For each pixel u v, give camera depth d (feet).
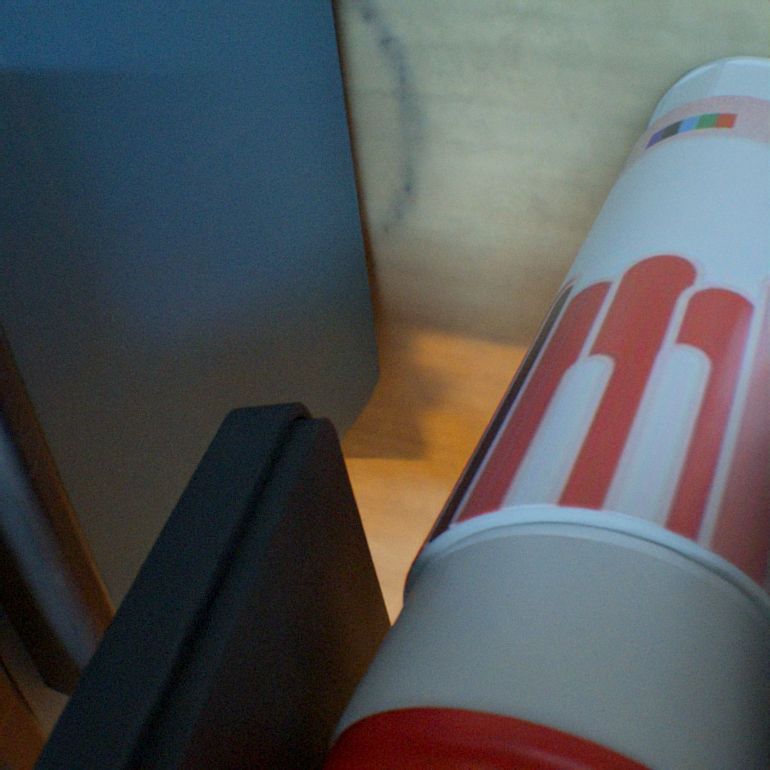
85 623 0.308
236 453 0.227
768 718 0.185
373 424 0.647
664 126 0.370
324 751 0.217
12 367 0.259
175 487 0.412
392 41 0.480
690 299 0.258
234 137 0.407
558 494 0.209
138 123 0.348
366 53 0.490
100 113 0.328
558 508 0.206
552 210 0.500
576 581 0.191
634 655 0.177
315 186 0.478
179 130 0.371
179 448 0.410
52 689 0.355
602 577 0.191
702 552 0.196
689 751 0.167
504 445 0.238
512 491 0.217
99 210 0.338
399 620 0.216
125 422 0.374
